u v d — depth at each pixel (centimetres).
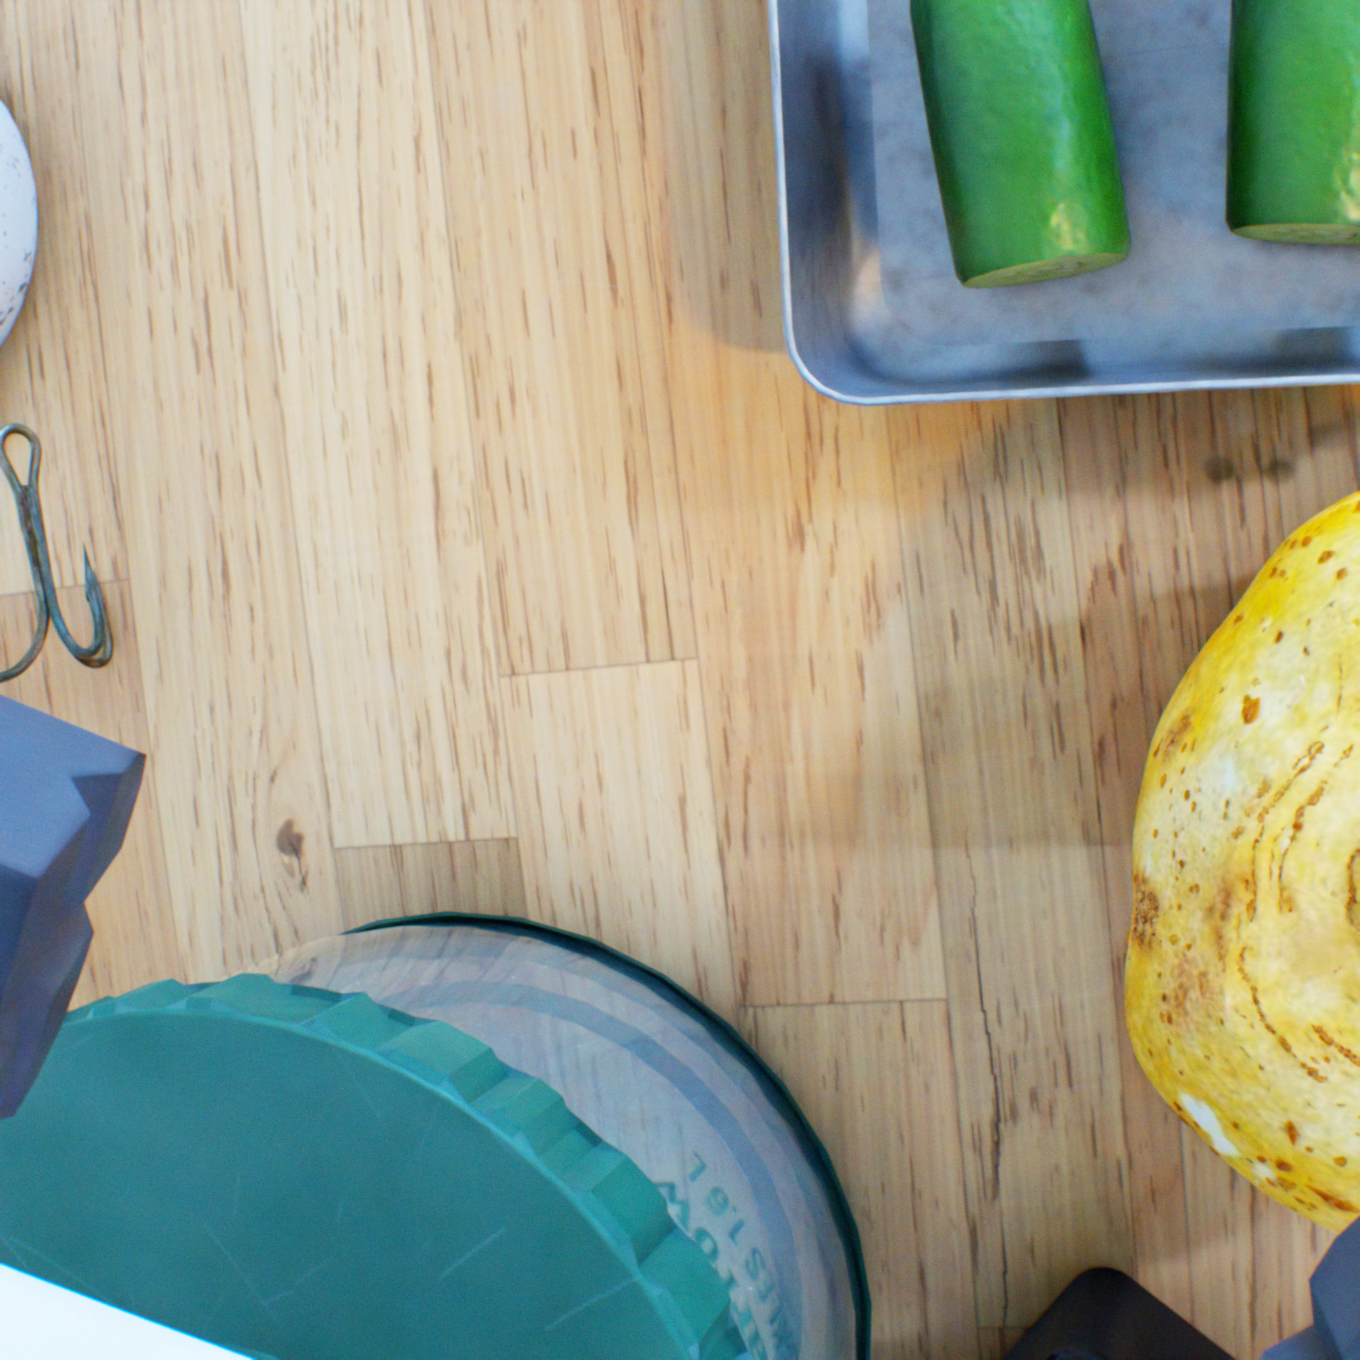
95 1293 33.2
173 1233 32.6
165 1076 32.3
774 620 40.0
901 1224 40.4
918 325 38.3
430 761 42.7
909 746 39.4
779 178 35.9
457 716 42.4
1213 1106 31.7
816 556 39.6
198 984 34.3
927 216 38.1
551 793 41.9
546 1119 31.4
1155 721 37.8
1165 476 37.4
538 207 40.8
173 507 44.1
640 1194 31.3
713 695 40.6
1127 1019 33.4
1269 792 30.0
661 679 40.9
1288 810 29.7
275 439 43.1
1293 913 29.7
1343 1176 30.4
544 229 40.8
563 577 41.3
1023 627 38.5
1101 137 34.4
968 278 35.4
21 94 44.4
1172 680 37.7
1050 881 38.8
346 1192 31.4
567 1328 30.4
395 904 43.3
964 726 39.0
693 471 40.3
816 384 36.1
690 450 40.2
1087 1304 37.2
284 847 44.0
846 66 38.1
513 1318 30.7
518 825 42.2
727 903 40.9
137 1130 32.6
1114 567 37.8
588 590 41.2
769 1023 40.9
